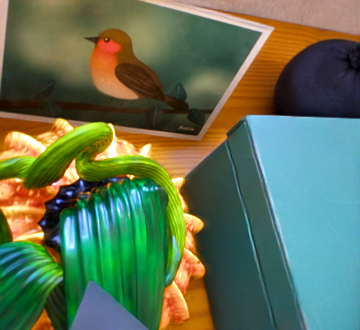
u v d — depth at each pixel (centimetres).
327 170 22.3
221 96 27.4
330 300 18.9
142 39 22.5
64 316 13.4
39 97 24.6
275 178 20.5
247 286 21.8
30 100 24.6
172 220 16.5
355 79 27.5
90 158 15.6
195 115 28.5
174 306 17.7
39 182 12.9
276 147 21.4
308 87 28.8
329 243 20.3
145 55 23.5
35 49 21.7
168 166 28.9
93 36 21.8
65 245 12.7
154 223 14.3
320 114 29.0
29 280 12.0
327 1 40.6
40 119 26.1
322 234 20.3
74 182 16.2
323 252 19.9
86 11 20.5
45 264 12.5
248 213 21.5
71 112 26.1
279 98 31.8
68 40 21.7
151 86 25.5
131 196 14.2
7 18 19.9
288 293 18.9
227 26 22.8
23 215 15.1
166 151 29.4
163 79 25.2
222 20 22.4
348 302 19.3
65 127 18.6
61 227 13.1
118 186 14.2
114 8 20.6
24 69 22.7
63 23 20.8
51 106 25.3
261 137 21.3
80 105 25.7
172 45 23.2
